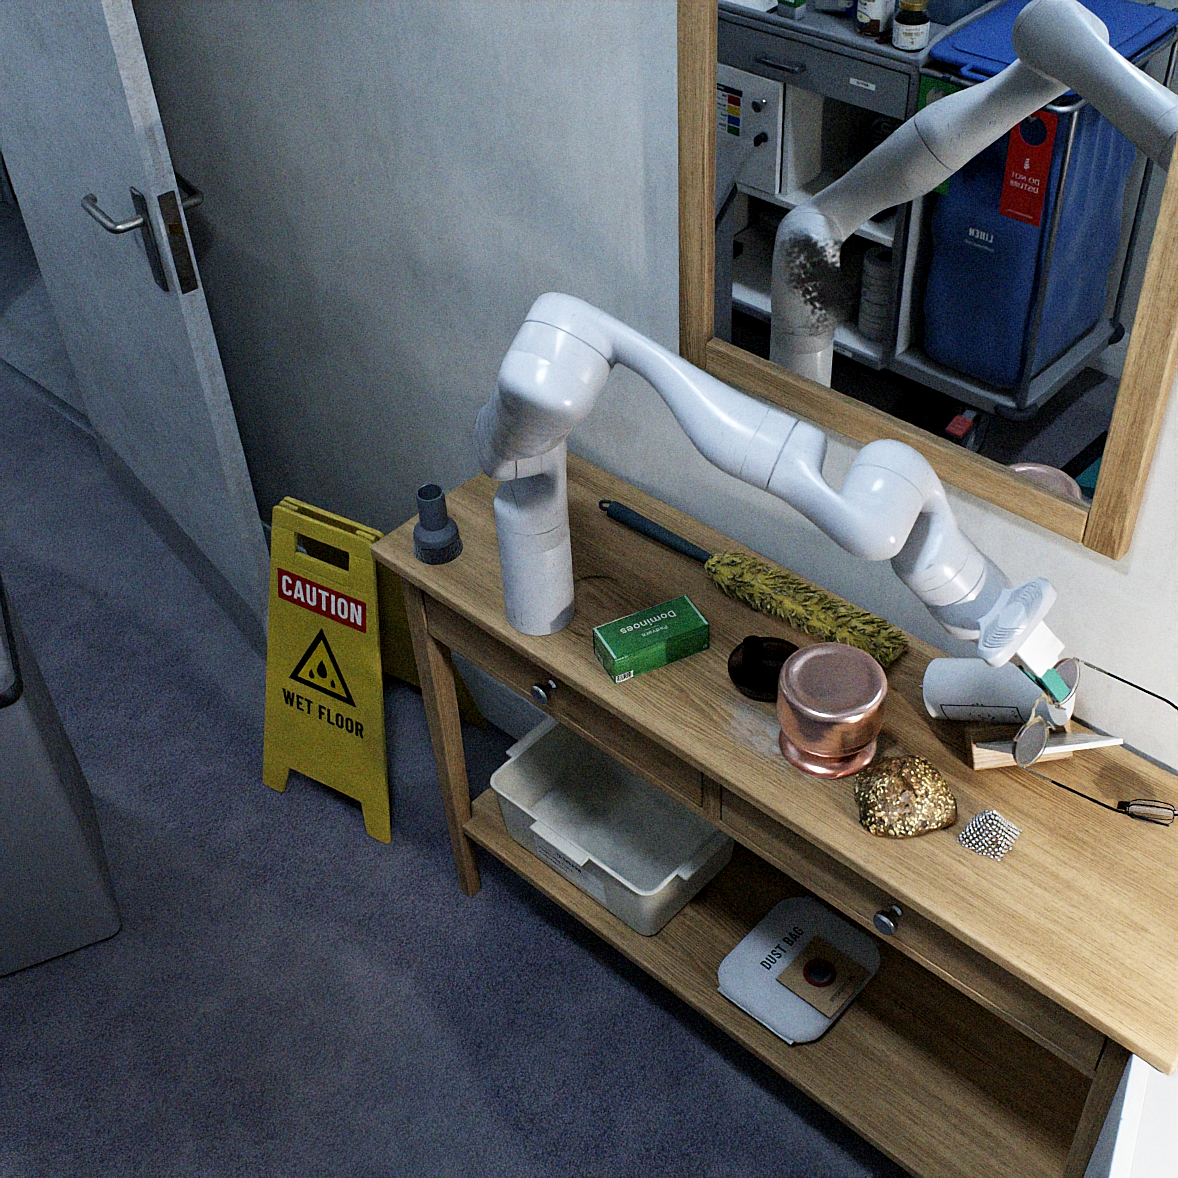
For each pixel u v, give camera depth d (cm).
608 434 215.6
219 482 271.0
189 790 280.0
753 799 171.2
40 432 370.1
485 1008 241.9
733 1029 214.6
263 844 269.5
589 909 231.5
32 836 233.1
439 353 236.1
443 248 220.4
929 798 164.4
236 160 249.1
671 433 205.2
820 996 213.7
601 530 207.3
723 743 176.7
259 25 223.7
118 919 254.7
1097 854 161.9
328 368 264.3
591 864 224.2
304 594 252.6
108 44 214.5
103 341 297.4
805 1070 209.2
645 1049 234.9
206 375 252.1
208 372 252.0
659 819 243.5
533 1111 228.0
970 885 159.8
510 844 241.8
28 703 222.3
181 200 238.8
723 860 233.7
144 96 220.1
